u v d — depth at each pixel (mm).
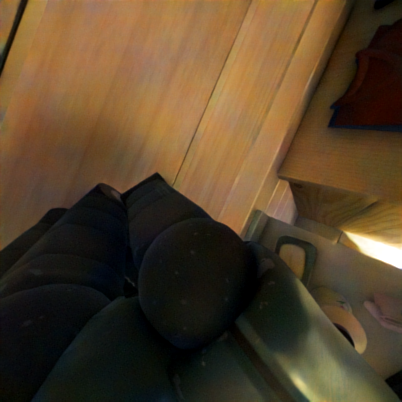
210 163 191
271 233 428
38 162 84
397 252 823
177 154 150
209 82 148
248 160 262
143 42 100
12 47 69
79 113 89
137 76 104
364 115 284
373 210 442
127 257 71
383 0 325
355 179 302
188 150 164
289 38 224
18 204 84
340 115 310
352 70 346
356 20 363
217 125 177
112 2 84
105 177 111
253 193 331
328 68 376
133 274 69
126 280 76
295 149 379
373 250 874
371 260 310
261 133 263
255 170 297
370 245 885
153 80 112
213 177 206
